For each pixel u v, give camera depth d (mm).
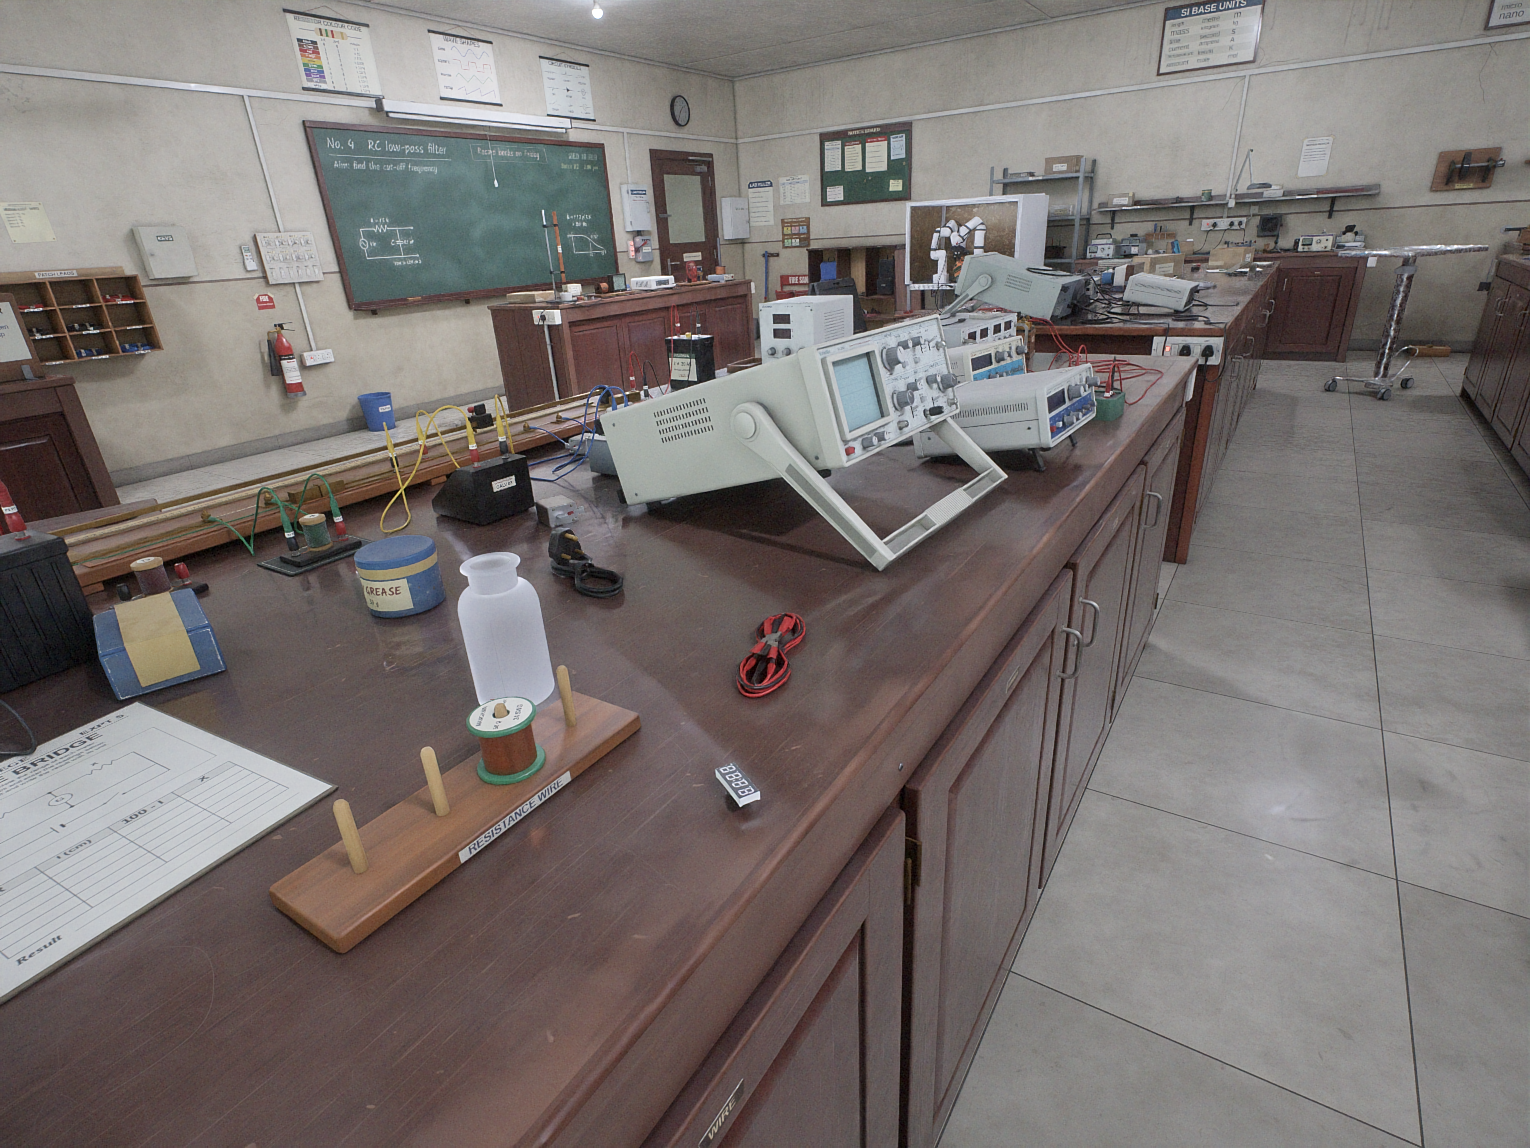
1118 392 1613
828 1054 674
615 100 8037
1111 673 1831
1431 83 6370
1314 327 6745
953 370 1620
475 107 6763
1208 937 1503
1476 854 1654
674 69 8655
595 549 1064
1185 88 7222
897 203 8983
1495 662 2324
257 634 877
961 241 7208
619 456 1165
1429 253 4998
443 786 550
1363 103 6625
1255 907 1561
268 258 5590
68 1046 421
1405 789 1848
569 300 5598
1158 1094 1241
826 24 7294
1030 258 7384
